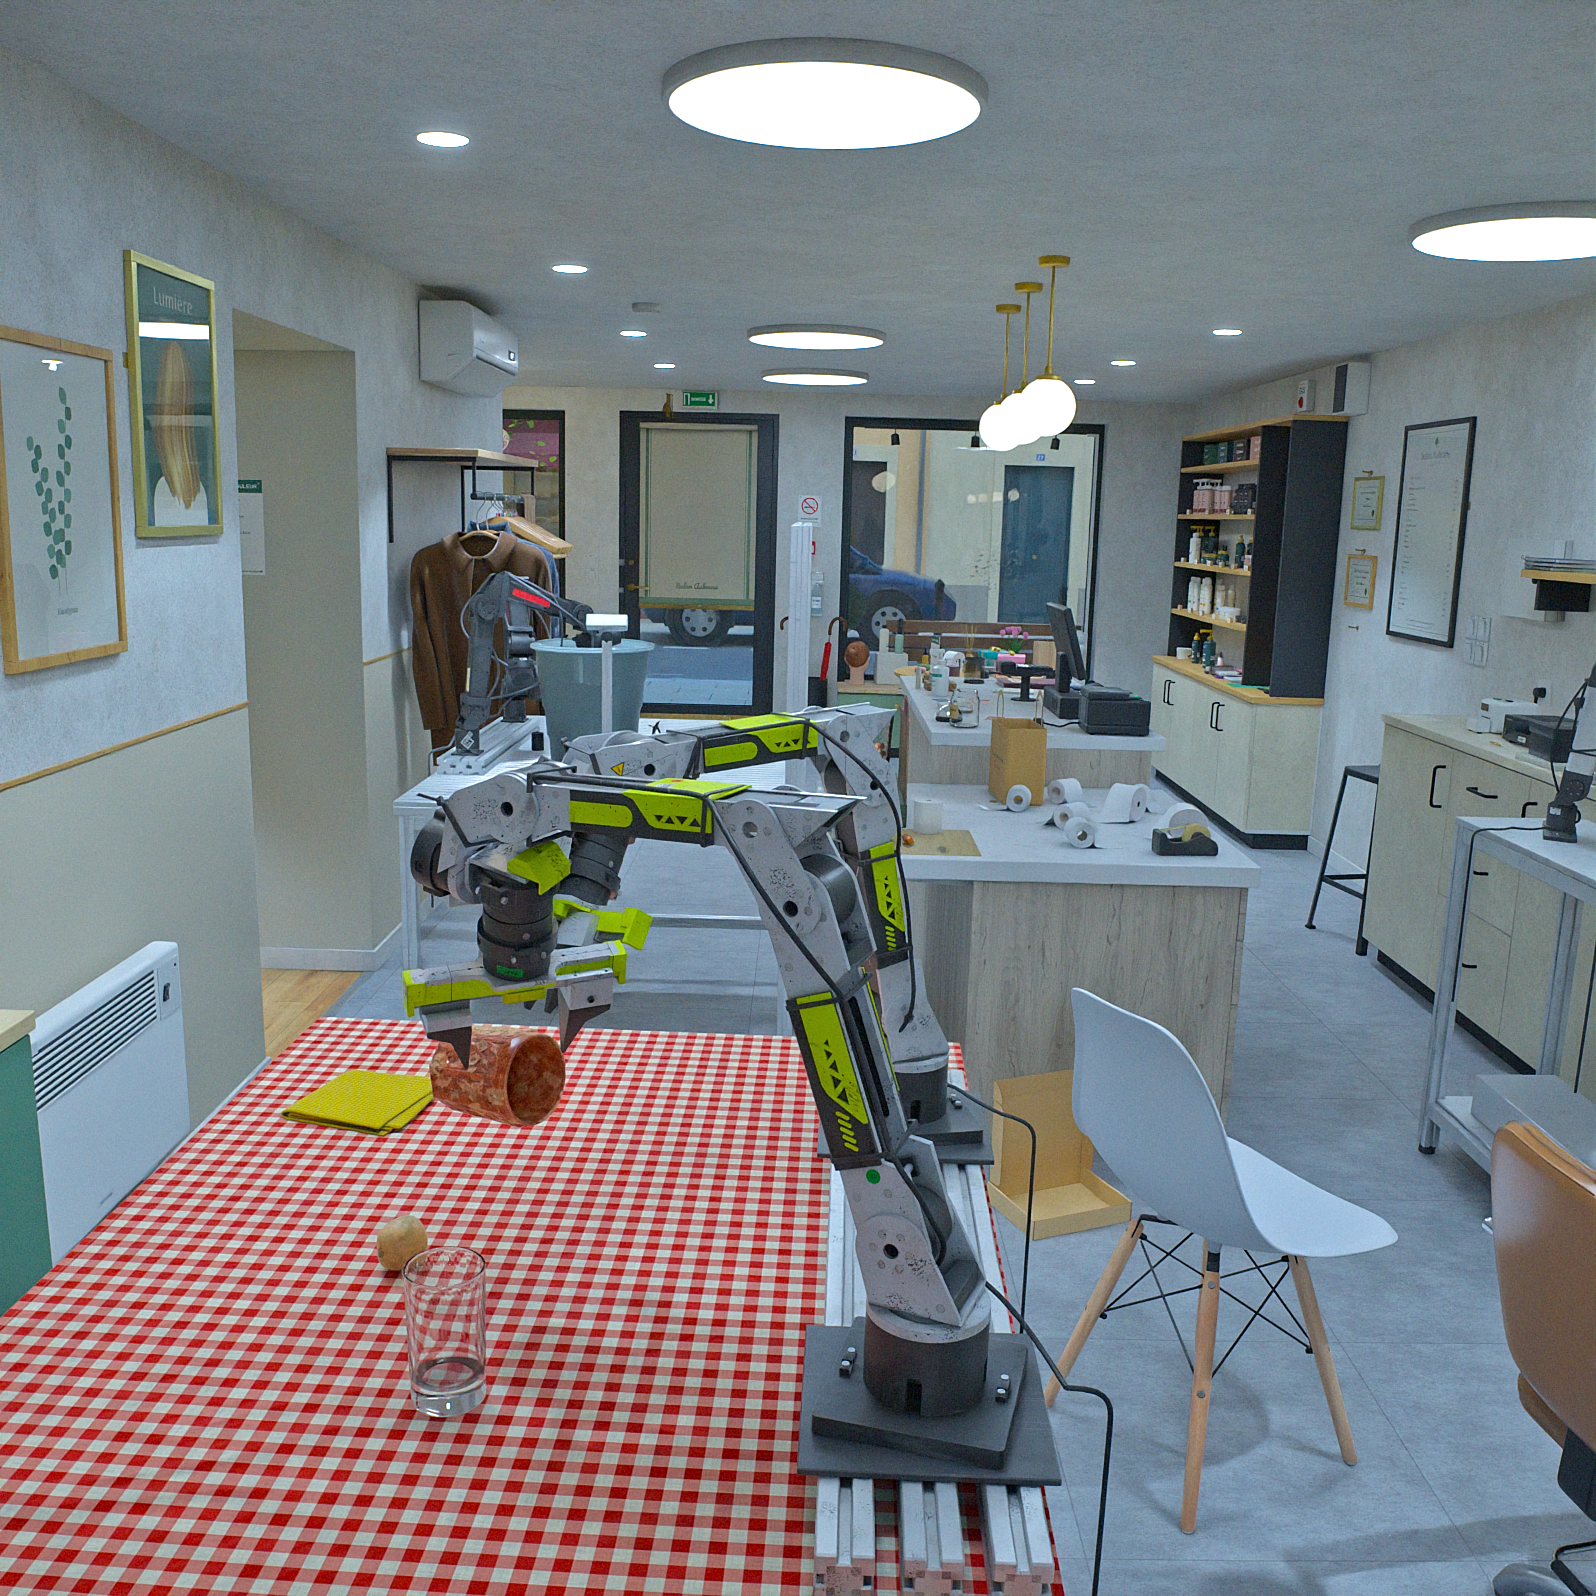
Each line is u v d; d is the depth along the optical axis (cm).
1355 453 638.9
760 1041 194.6
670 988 465.4
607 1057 187.4
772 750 139.1
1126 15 216.2
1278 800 681.6
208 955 339.2
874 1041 107.8
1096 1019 222.3
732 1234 142.0
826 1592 92.7
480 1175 153.1
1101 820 377.2
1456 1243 308.5
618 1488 104.0
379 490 465.8
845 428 929.3
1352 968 503.4
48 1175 250.4
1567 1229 162.7
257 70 253.2
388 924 489.9
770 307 541.2
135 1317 123.7
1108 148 295.4
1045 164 310.8
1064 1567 209.3
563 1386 116.2
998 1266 129.3
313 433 440.6
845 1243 134.1
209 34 233.3
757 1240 140.9
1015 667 500.5
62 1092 254.7
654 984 468.9
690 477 923.3
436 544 484.0
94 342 275.3
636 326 606.3
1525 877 395.9
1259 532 701.3
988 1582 94.1
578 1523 100.1
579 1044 191.7
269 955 472.2
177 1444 106.9
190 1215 142.1
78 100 264.5
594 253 434.6
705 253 430.8
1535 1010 388.0
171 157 305.0
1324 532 657.1
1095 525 939.6
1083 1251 303.0
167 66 250.8
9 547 244.8
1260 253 403.4
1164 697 827.0
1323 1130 366.5
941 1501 97.5
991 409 523.9
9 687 249.6
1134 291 478.4
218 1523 98.5
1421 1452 236.9
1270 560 703.9
